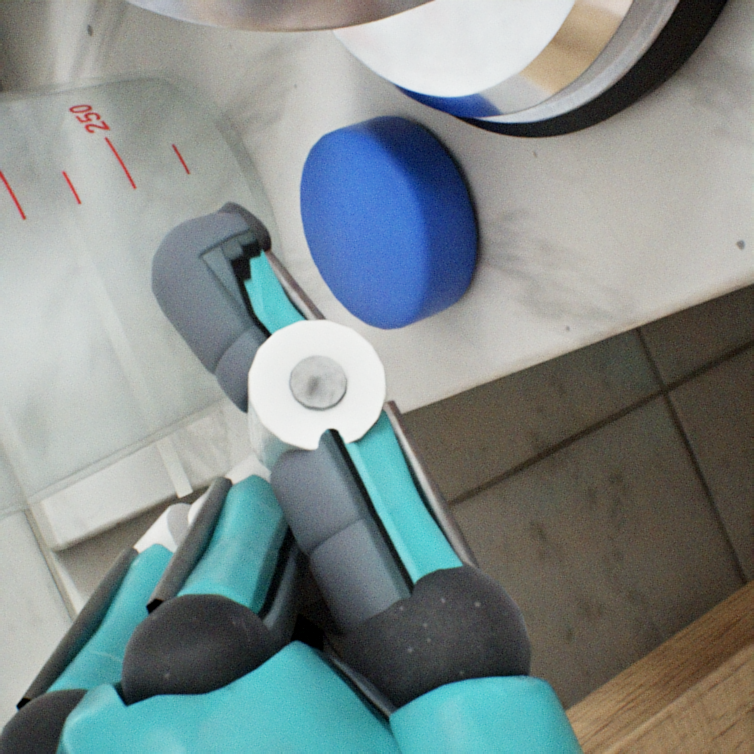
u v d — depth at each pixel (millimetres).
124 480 438
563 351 264
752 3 197
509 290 269
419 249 261
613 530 565
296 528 101
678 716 346
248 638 90
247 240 106
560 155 243
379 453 100
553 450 558
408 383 312
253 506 110
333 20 152
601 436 573
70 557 443
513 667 95
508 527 537
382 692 94
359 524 97
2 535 432
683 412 602
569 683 536
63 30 399
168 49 350
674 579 577
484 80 217
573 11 196
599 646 548
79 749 87
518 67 209
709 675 355
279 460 101
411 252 261
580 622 546
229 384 103
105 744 85
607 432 576
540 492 550
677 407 600
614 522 567
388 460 100
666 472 588
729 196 214
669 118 218
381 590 95
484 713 89
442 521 102
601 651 548
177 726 84
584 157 238
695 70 210
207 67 336
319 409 99
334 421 99
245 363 102
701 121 213
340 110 295
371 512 97
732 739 354
